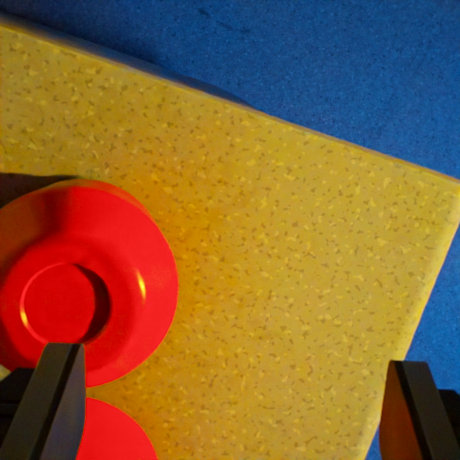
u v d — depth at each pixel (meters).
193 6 1.154
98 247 0.239
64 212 0.243
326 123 1.209
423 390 0.148
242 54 1.176
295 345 0.317
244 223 0.305
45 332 0.244
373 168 0.305
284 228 0.307
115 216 0.247
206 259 0.306
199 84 0.843
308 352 0.319
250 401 0.321
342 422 0.327
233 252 0.307
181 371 0.315
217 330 0.313
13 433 0.132
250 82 1.185
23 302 0.241
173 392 0.317
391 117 1.217
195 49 1.168
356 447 0.330
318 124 1.209
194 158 0.297
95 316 0.244
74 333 0.245
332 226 0.308
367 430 0.329
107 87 0.289
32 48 0.284
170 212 0.301
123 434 0.285
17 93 0.286
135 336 0.247
